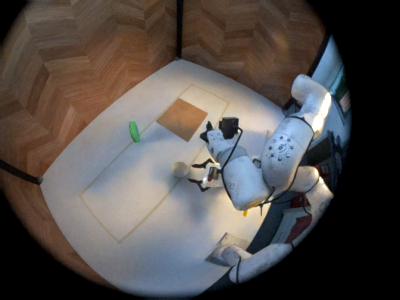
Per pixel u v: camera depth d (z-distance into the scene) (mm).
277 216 710
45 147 469
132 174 556
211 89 928
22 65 201
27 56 207
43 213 252
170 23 857
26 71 235
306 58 374
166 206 457
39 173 436
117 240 323
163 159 606
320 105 108
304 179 144
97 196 465
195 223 396
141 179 541
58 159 567
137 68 889
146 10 604
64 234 254
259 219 340
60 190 439
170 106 819
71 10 266
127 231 365
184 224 396
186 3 722
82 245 247
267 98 867
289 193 853
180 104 828
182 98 869
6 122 184
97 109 764
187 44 1070
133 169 572
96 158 600
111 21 488
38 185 396
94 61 565
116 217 407
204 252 283
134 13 559
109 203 450
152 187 517
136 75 923
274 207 813
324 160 601
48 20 203
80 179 510
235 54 834
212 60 1031
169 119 755
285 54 508
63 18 262
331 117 657
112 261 224
